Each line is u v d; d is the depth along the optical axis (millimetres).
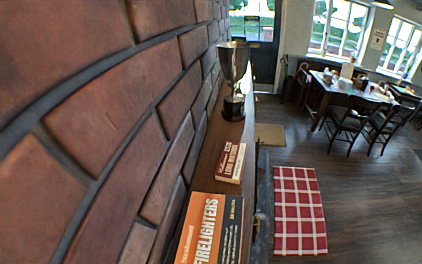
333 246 881
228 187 326
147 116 174
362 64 1873
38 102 56
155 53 163
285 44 2209
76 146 81
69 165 80
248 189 315
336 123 1503
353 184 1267
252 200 296
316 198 1276
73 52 69
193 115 332
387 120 1127
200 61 352
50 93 63
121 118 124
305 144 1846
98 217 96
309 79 2144
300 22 1868
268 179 1552
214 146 423
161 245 203
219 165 348
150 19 137
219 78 632
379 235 757
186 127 295
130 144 142
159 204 202
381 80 1825
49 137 65
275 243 1051
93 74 94
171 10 175
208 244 204
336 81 1645
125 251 124
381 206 952
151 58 157
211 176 352
